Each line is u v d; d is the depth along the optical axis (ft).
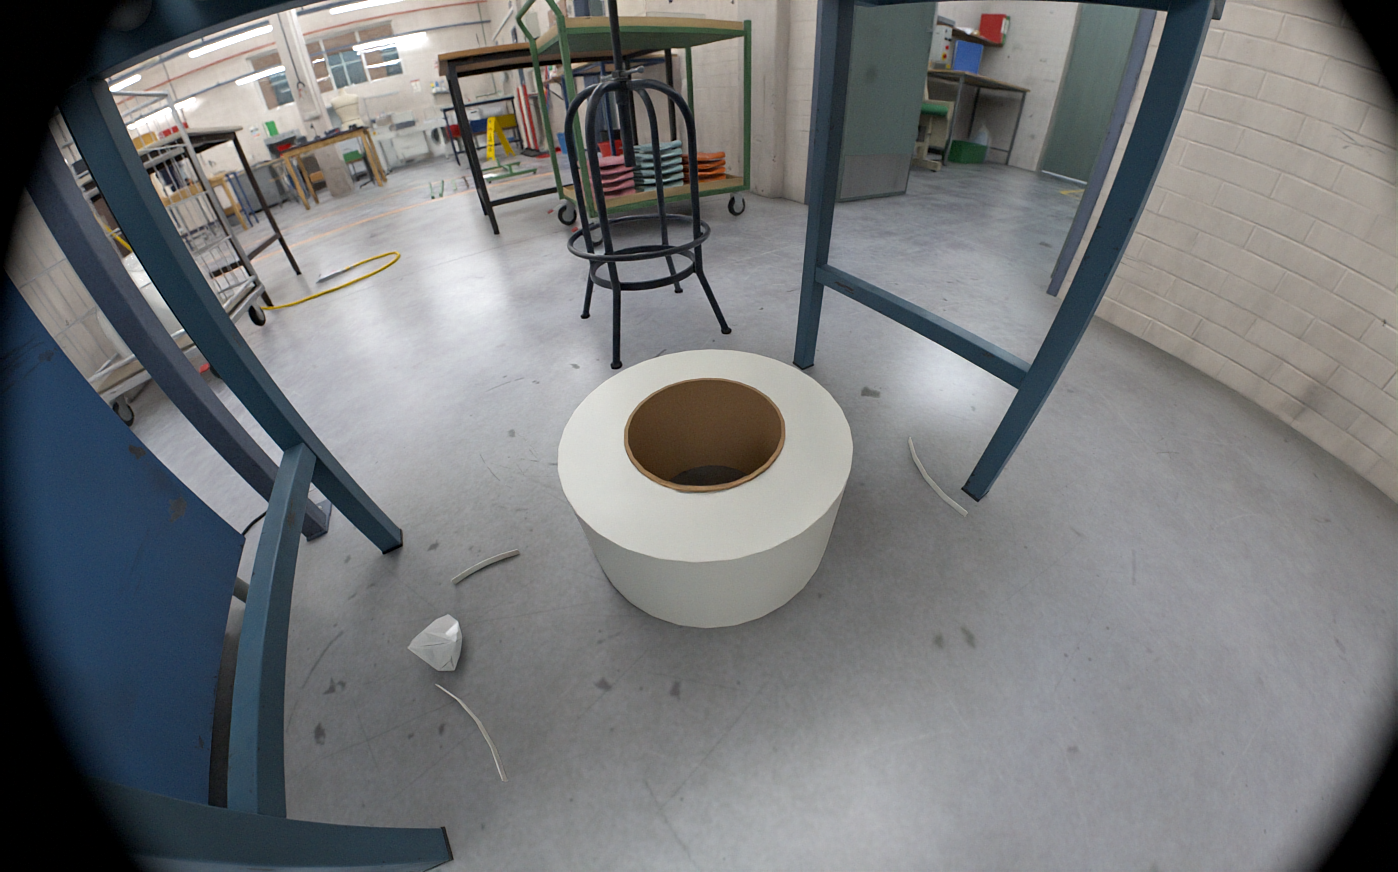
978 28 11.830
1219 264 2.624
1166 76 0.778
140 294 0.975
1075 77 10.998
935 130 10.155
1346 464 2.027
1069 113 11.808
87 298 2.555
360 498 1.679
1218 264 2.631
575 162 2.791
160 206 0.740
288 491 1.170
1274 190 2.011
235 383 1.102
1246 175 2.156
